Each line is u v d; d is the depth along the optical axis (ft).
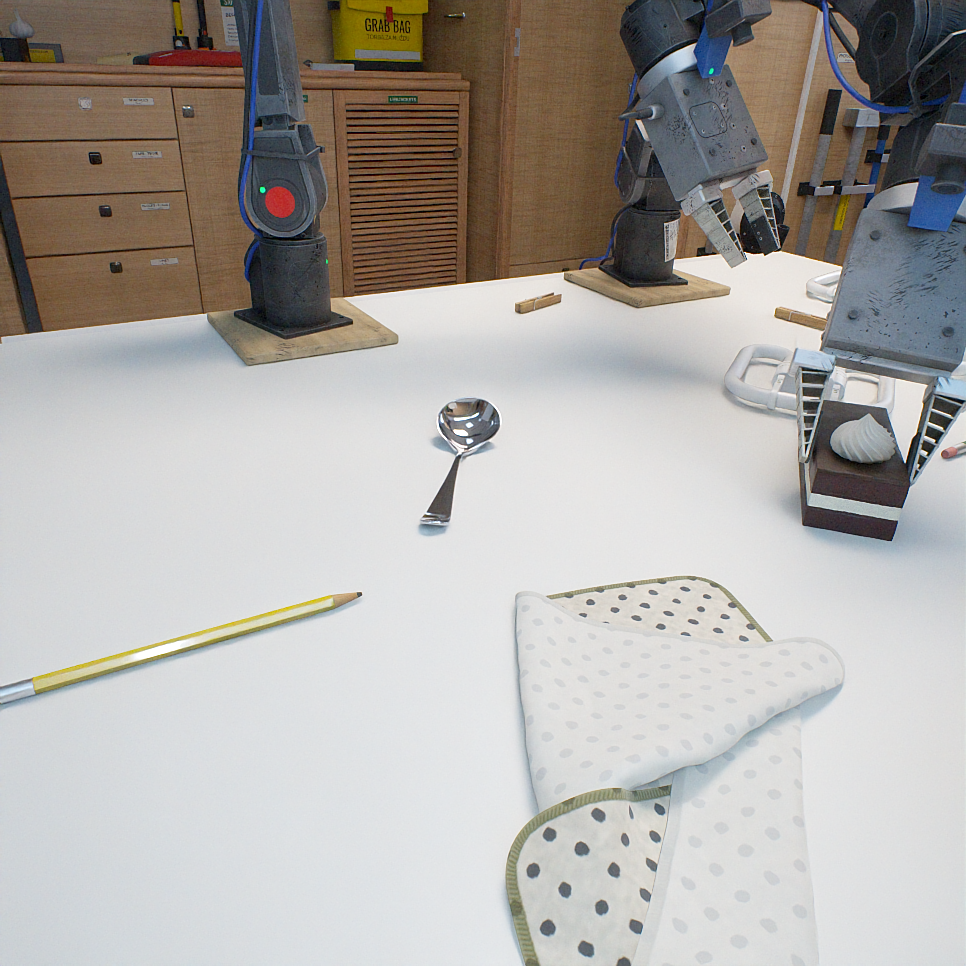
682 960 0.782
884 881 0.906
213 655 1.210
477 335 2.654
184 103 7.768
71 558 1.428
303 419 2.001
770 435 2.001
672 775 1.022
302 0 9.305
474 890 0.881
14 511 1.566
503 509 1.630
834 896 0.887
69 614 1.287
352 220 9.103
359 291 10.287
